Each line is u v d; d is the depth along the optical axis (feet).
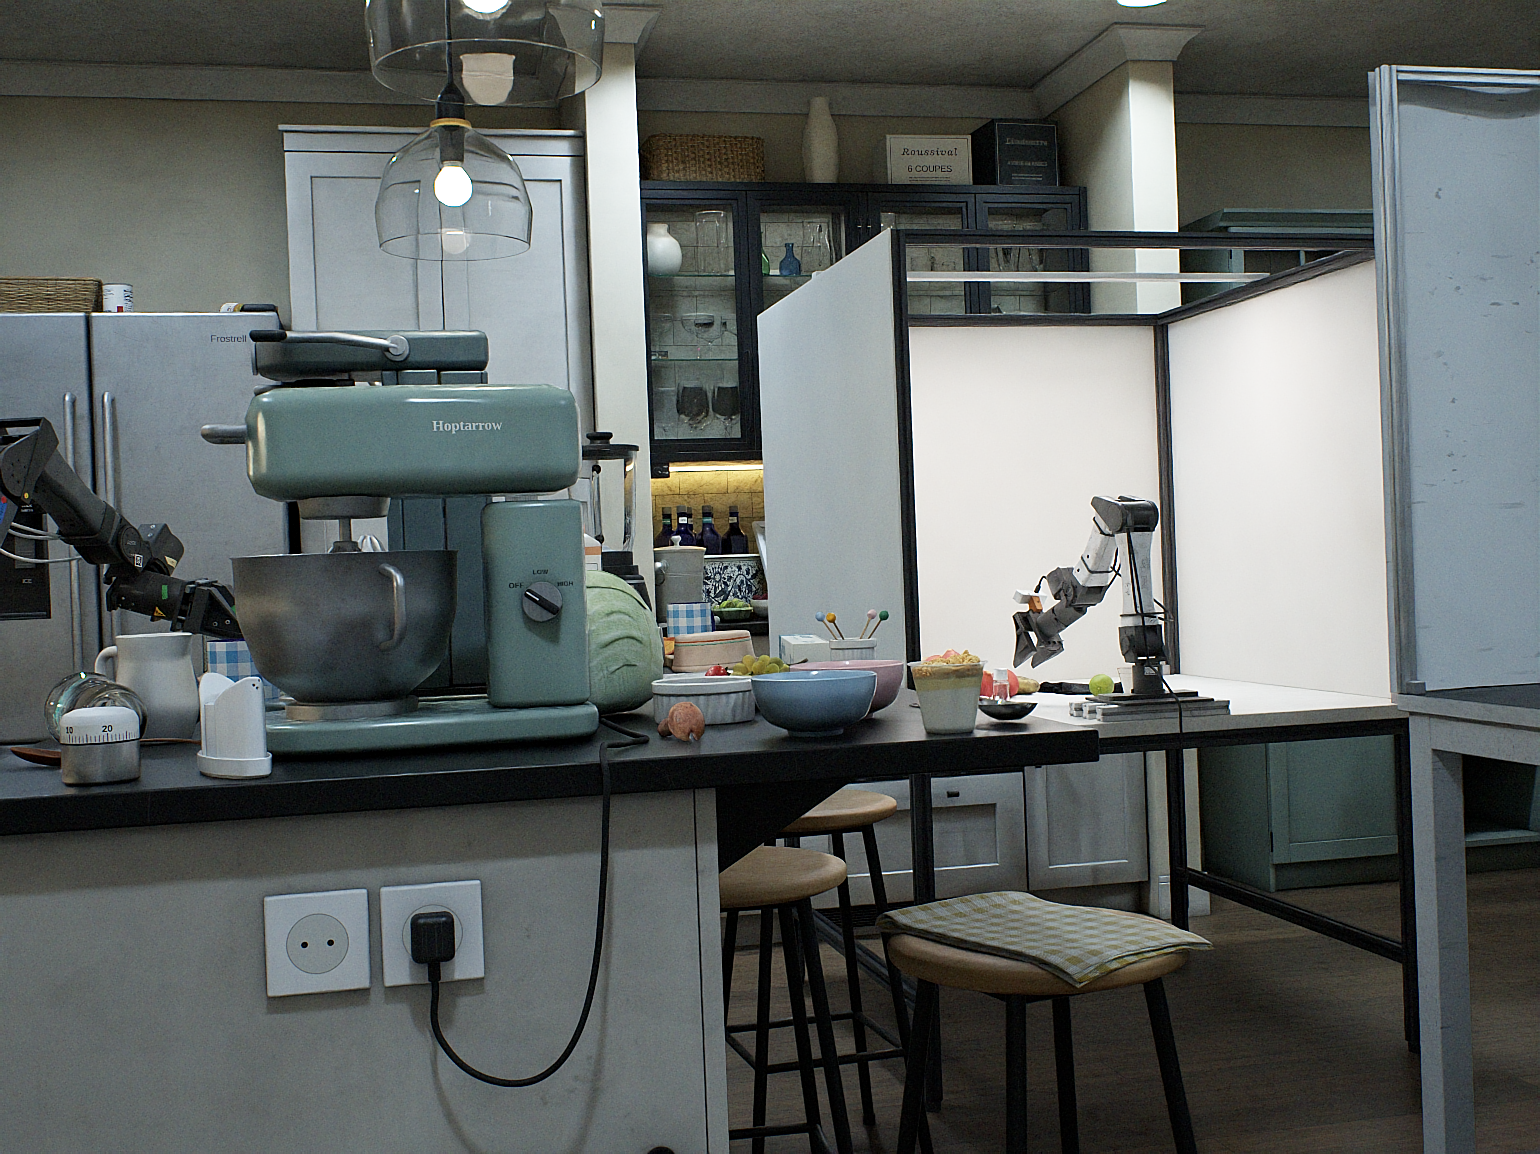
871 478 11.275
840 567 12.094
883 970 11.679
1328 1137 10.094
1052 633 12.457
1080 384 15.004
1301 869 17.452
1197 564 14.740
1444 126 7.638
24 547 13.949
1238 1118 10.489
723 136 16.522
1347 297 12.356
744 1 14.929
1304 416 12.980
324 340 6.184
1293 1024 12.497
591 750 5.011
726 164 16.534
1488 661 7.713
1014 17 15.657
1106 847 16.326
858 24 15.689
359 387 5.223
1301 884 17.452
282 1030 4.632
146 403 13.882
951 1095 11.149
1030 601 12.608
